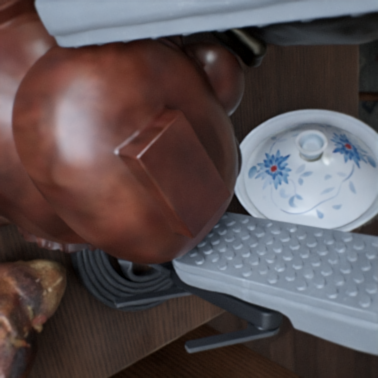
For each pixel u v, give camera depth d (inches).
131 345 13.10
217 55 5.90
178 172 4.97
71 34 4.70
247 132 14.35
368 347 5.14
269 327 8.83
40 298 9.77
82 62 4.90
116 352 12.84
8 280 9.58
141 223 5.28
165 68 5.11
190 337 19.20
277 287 5.47
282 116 14.55
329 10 3.14
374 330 4.89
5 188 6.43
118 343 12.83
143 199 5.15
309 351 80.72
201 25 3.78
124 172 4.96
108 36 4.43
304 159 12.84
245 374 17.02
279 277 5.57
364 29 7.43
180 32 3.94
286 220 12.77
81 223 5.42
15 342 9.12
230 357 17.87
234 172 5.98
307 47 15.30
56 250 11.28
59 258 11.36
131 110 4.89
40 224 6.82
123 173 4.96
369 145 13.76
